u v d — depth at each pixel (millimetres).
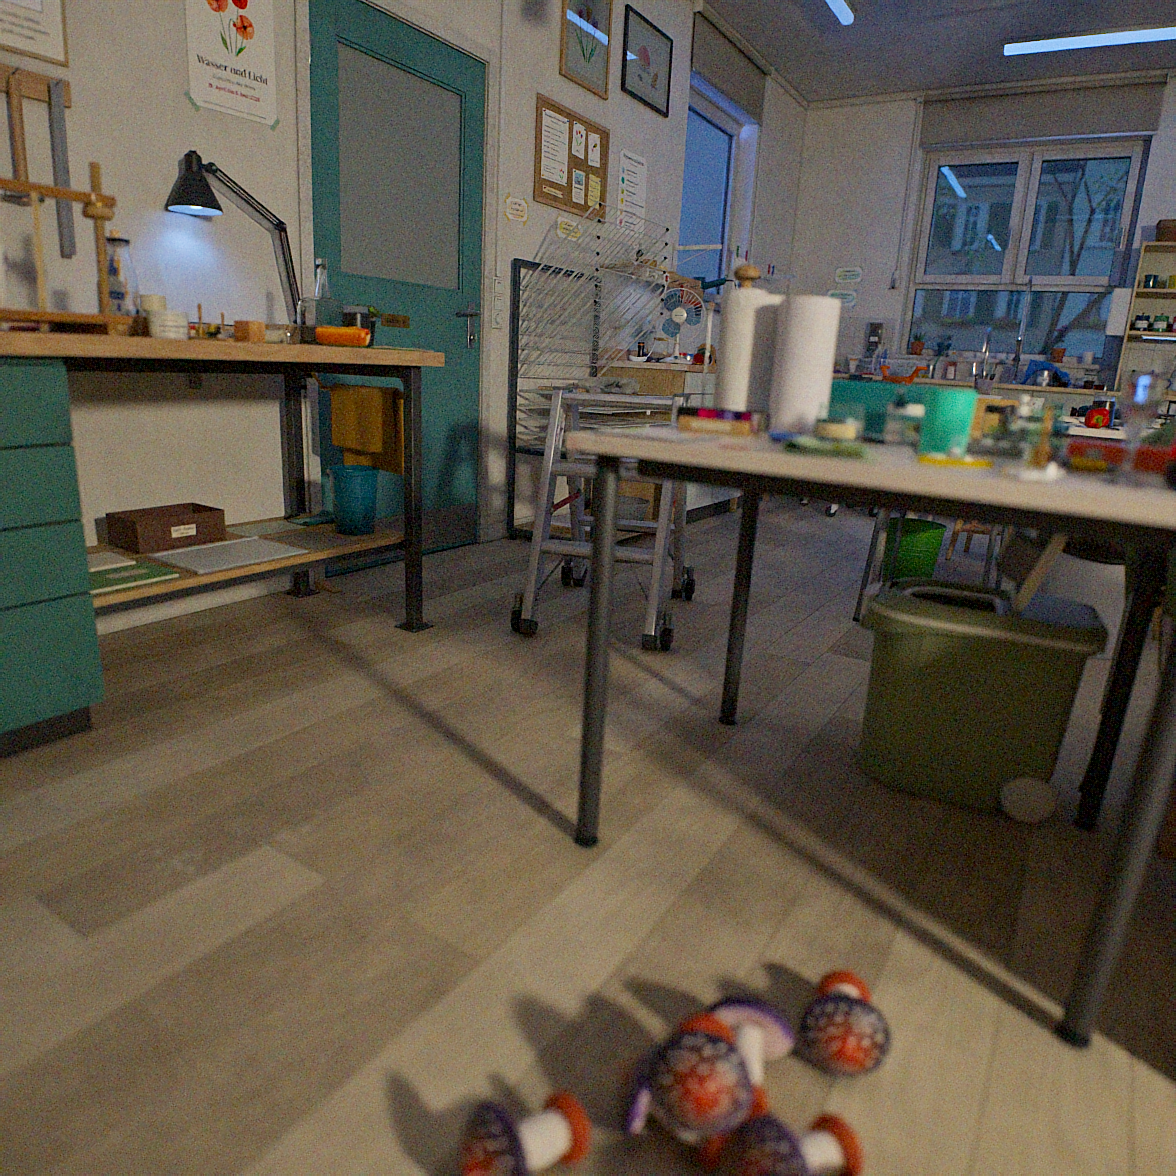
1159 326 4948
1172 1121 907
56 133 1912
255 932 1157
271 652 2250
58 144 1921
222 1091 896
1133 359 5305
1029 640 1470
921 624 1547
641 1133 879
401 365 2313
